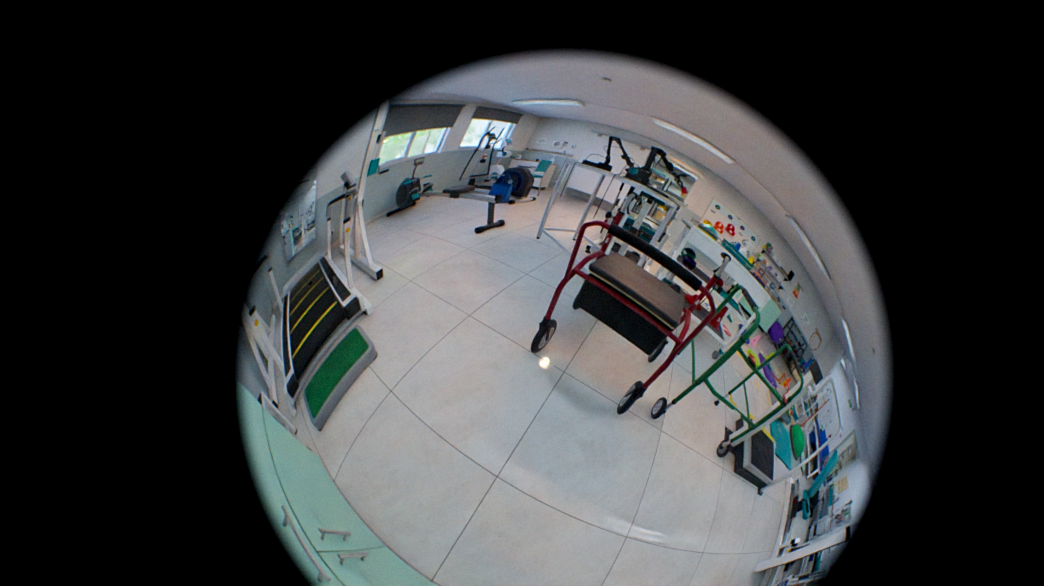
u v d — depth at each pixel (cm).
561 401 108.0
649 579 66.0
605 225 55.8
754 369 69.4
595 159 299.9
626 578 65.7
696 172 225.0
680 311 83.6
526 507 76.8
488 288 136.1
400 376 86.9
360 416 68.5
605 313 93.9
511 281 146.6
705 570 69.4
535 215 246.4
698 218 316.0
